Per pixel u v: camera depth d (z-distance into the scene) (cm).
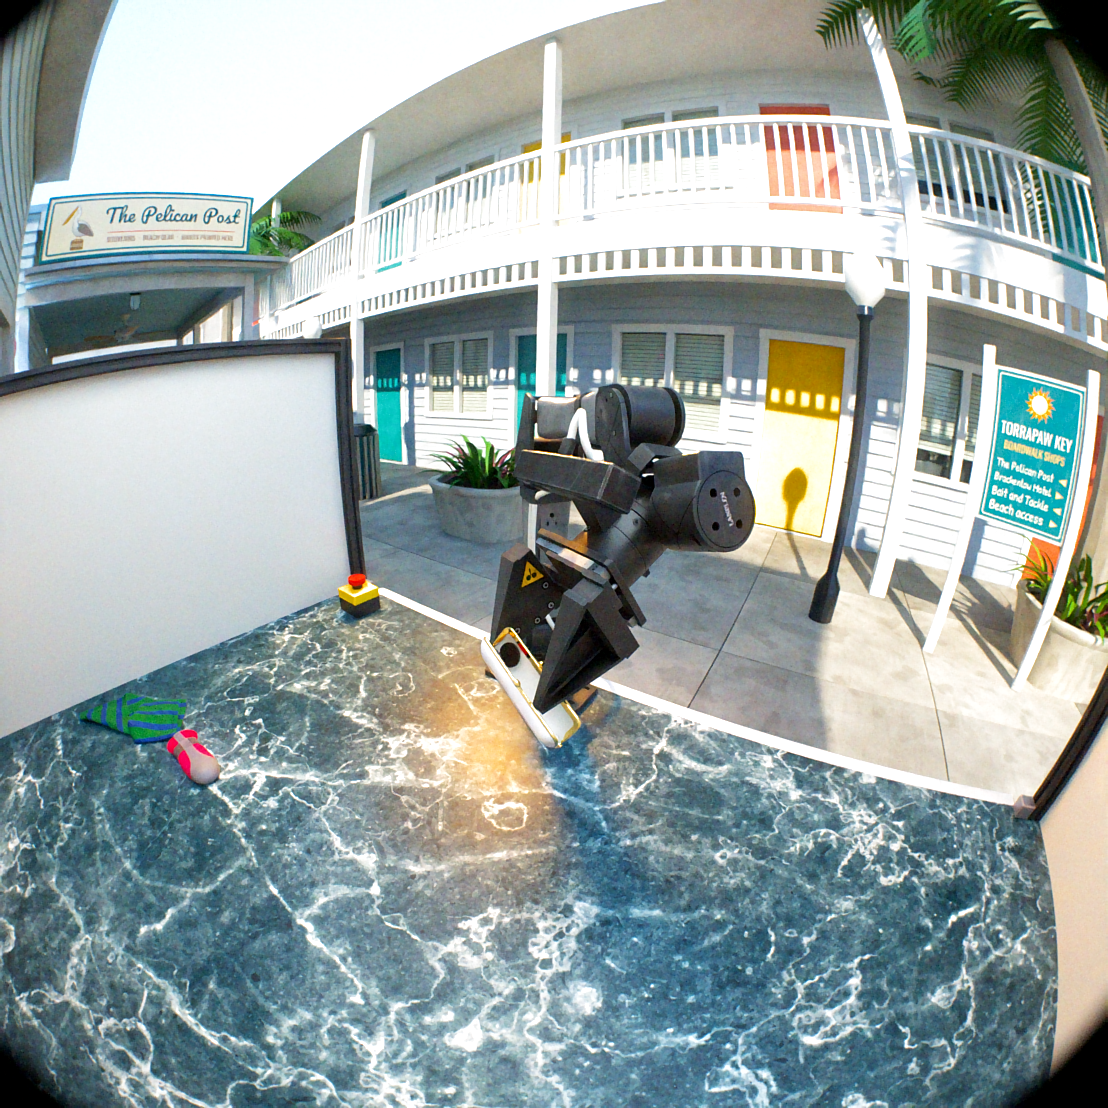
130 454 58.3
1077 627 147.6
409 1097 16.6
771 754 58.1
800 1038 19.4
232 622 82.4
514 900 38.6
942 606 217.4
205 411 69.2
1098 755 22.9
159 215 215.1
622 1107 16.4
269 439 82.4
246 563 83.5
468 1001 27.1
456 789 53.6
